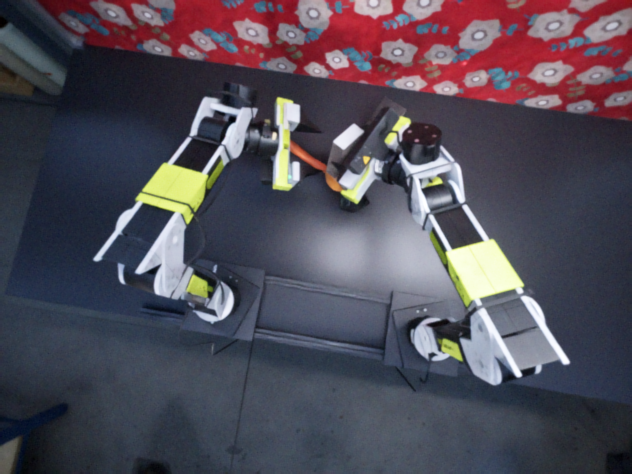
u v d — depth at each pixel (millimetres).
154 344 1608
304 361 1582
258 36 824
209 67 959
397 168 570
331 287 849
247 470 1525
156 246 405
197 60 963
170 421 1561
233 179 914
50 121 1771
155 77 959
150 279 435
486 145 910
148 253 399
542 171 897
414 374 1563
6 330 1633
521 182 895
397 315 816
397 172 571
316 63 891
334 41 798
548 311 849
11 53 1380
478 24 682
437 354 684
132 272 436
